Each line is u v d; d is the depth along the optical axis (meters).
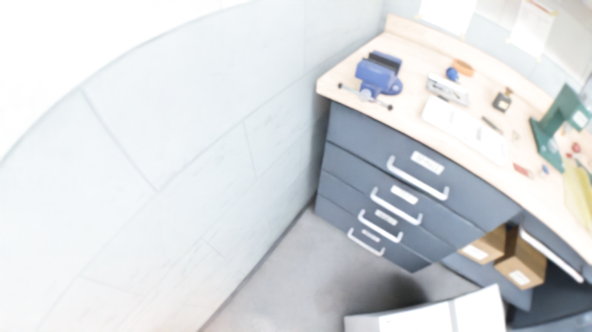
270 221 0.898
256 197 0.682
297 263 1.106
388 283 1.013
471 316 0.465
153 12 0.196
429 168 0.509
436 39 0.711
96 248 0.260
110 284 0.306
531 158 0.385
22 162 0.125
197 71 0.301
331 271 1.075
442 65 0.663
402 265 0.922
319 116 0.791
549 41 0.364
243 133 0.476
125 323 0.374
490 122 0.460
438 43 0.716
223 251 0.666
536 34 0.394
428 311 0.507
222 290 0.827
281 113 0.567
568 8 0.217
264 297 0.993
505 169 0.364
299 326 0.901
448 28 0.657
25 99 0.109
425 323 0.485
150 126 0.278
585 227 0.228
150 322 0.469
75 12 0.118
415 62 0.653
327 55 0.612
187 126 0.338
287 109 0.582
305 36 0.477
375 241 0.935
